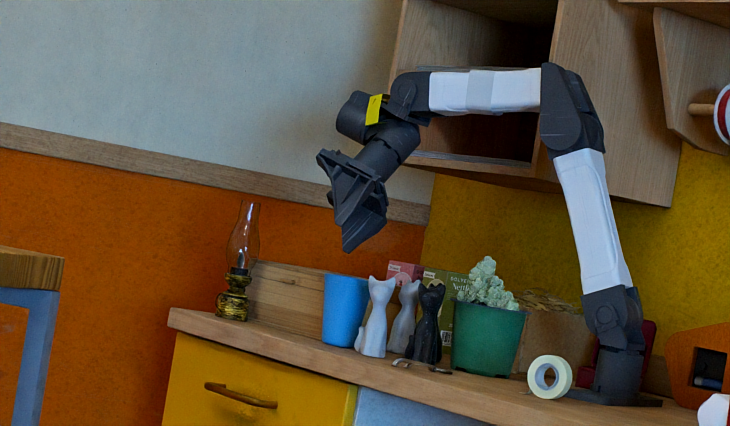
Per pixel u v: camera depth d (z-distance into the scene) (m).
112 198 2.981
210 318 2.728
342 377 2.414
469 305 2.519
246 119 3.114
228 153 3.099
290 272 2.762
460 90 2.565
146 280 3.031
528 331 2.698
